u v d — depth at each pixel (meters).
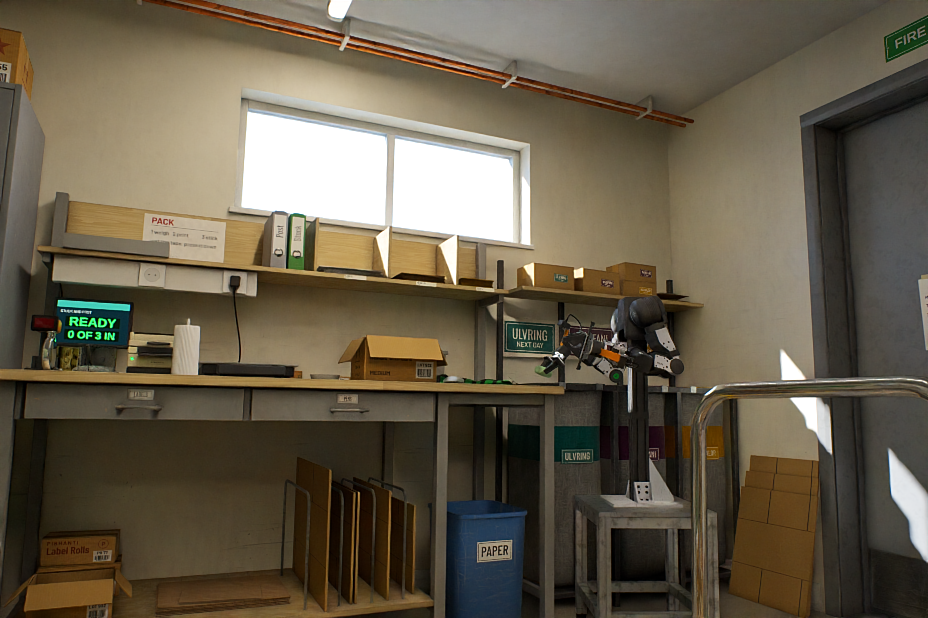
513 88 3.374
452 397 2.341
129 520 2.454
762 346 3.070
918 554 2.517
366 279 2.648
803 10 2.684
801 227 2.917
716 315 3.344
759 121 3.169
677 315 3.603
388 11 2.744
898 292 2.660
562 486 2.746
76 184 2.506
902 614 2.553
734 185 3.290
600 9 2.709
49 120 2.491
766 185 3.108
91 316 2.311
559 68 3.190
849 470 2.722
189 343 1.994
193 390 1.979
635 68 3.177
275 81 2.869
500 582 2.376
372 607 2.141
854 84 2.722
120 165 2.577
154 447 2.517
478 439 3.004
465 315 3.119
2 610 2.254
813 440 2.793
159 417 1.933
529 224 3.324
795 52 3.001
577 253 3.422
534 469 2.813
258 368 2.033
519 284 3.148
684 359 3.532
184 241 2.610
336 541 2.377
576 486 2.774
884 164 2.746
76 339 2.283
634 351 2.326
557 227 3.389
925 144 2.595
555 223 3.387
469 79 3.273
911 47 2.507
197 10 2.619
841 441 2.721
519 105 3.377
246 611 2.072
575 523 2.652
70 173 2.501
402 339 2.301
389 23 2.831
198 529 2.547
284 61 2.896
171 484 2.526
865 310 2.784
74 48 2.554
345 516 2.285
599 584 2.209
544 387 2.445
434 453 2.308
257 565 2.620
